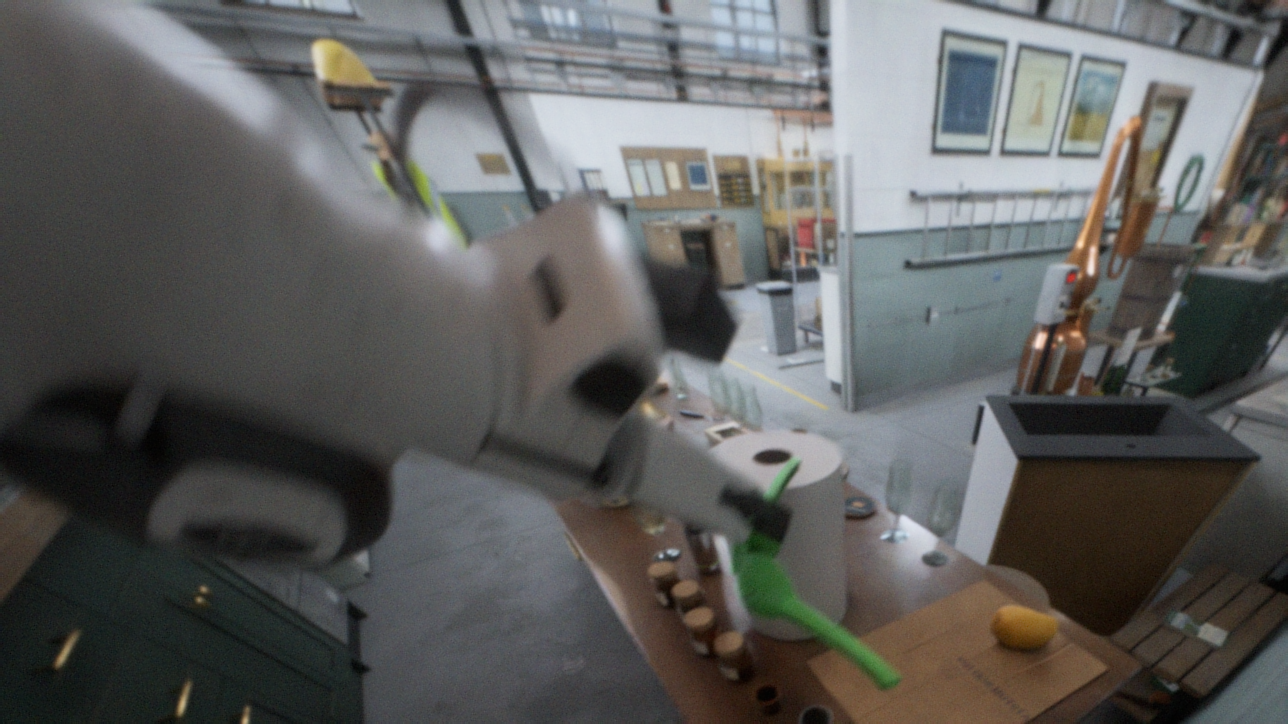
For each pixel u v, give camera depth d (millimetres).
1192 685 1284
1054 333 2621
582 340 162
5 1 81
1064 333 2786
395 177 154
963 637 687
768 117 7132
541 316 163
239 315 113
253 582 1545
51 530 1003
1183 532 1485
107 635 1019
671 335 207
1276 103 14143
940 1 2521
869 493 2977
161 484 133
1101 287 4843
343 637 1833
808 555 563
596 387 174
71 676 912
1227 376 4340
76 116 88
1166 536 1499
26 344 106
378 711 1769
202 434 130
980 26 2707
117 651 1018
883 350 3746
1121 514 1430
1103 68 3308
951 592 768
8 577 879
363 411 147
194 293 107
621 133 6333
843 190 2873
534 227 161
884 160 2861
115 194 94
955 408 4050
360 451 158
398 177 154
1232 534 1796
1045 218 3858
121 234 97
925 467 3241
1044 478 1332
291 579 1743
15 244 91
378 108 2896
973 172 3243
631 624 711
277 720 1313
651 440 221
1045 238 3923
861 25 2393
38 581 956
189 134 99
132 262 100
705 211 7411
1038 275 4217
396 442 164
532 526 2688
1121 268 2865
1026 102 3139
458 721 1738
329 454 152
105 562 1112
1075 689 619
